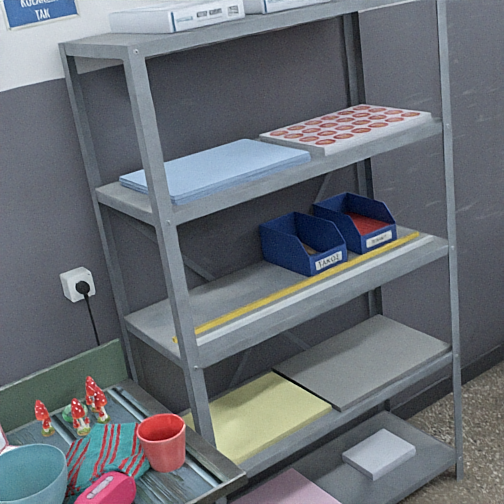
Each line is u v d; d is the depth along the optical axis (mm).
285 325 2076
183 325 1877
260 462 2146
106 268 2184
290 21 1851
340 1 1930
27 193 1998
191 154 2256
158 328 2127
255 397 2420
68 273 2103
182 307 1863
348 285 2215
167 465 1655
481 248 3163
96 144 2077
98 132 2072
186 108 2210
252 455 2174
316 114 2491
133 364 2259
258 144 2183
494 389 3239
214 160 2085
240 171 1950
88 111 2041
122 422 1875
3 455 1607
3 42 1871
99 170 2100
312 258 2277
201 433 1993
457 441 2674
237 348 1998
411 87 2711
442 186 2931
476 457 2849
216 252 2392
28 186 1996
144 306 2287
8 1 1852
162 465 1654
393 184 2773
